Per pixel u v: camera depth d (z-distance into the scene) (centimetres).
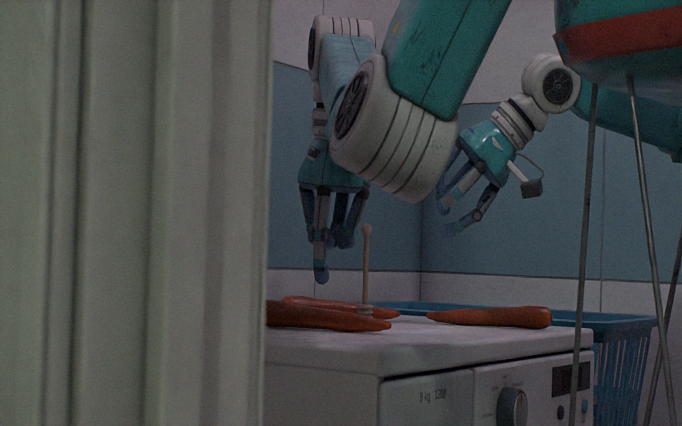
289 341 108.8
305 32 187.6
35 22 39.0
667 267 197.2
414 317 163.4
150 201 42.6
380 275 210.7
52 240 38.9
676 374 195.7
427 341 115.6
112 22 40.7
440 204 145.6
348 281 200.8
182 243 42.6
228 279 46.8
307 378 106.9
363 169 94.3
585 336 149.9
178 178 42.3
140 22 41.9
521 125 143.1
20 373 38.8
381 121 91.2
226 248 46.7
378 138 91.6
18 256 39.6
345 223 124.0
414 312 176.9
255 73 48.2
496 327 146.1
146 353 42.3
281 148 182.1
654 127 145.4
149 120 42.5
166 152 42.1
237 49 47.1
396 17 94.9
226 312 46.7
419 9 90.4
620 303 201.6
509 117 143.5
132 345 41.8
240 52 47.3
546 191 210.3
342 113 95.8
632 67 96.1
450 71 91.9
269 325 127.2
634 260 200.5
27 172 38.9
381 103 91.1
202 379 45.4
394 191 96.3
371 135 91.4
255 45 48.2
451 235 146.8
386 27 211.3
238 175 47.3
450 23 90.6
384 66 92.6
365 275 129.5
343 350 104.9
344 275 199.5
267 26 49.9
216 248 46.1
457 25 90.7
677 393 195.5
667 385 93.6
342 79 105.7
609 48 95.7
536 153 211.6
